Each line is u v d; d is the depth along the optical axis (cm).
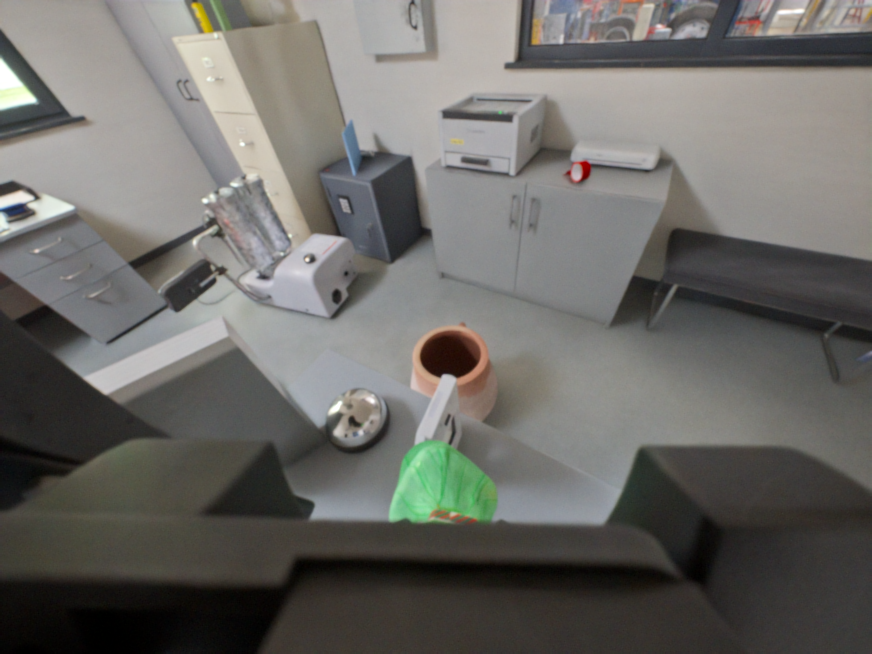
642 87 132.6
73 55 196.8
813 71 108.1
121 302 192.3
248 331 192.8
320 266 174.9
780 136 122.1
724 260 137.7
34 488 5.7
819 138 117.4
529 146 147.2
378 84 190.4
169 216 264.8
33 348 5.7
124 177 233.9
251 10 166.4
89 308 180.7
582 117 150.2
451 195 161.9
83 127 209.5
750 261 136.1
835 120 112.7
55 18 186.9
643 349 159.7
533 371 155.9
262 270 197.2
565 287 164.4
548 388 148.6
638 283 190.9
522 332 174.3
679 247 147.2
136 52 215.6
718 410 134.5
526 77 150.8
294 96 185.1
